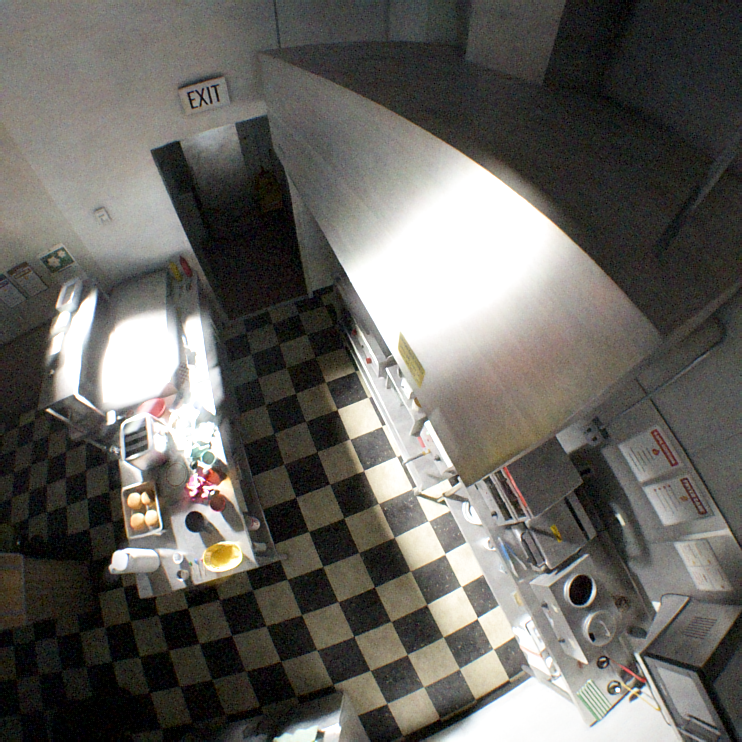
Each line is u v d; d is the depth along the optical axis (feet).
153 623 5.938
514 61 2.317
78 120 4.059
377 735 4.850
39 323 6.871
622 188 1.009
